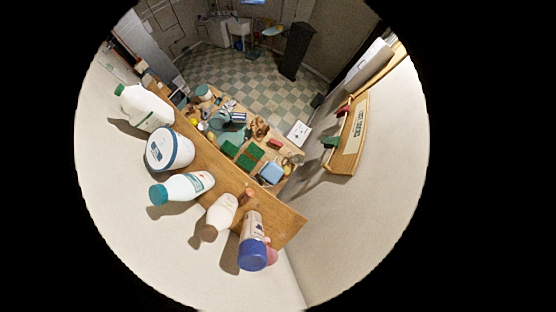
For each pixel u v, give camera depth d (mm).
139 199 140
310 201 480
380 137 255
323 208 361
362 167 295
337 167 443
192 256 121
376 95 351
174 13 1125
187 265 92
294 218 301
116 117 210
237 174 346
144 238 78
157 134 251
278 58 2305
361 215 173
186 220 211
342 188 340
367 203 181
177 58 2449
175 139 250
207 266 116
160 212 166
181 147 275
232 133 861
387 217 82
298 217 301
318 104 1716
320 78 2138
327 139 621
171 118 376
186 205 264
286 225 295
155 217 142
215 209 200
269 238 281
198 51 2531
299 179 787
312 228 322
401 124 145
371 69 382
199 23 1796
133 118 230
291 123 1832
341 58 1346
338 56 1362
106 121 147
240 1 1286
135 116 228
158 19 945
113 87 243
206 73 2203
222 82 2100
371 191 193
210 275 95
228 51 2428
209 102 945
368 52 372
